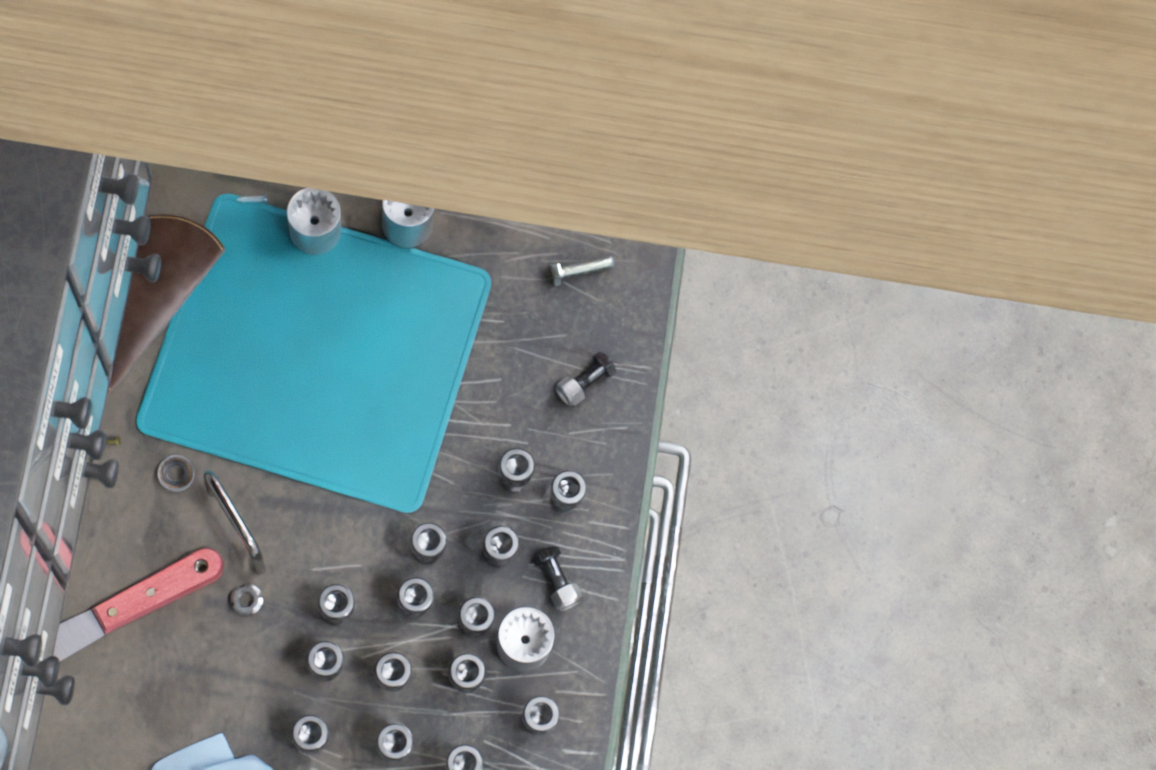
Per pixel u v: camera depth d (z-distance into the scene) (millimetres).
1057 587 3099
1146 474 3149
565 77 546
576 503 2063
